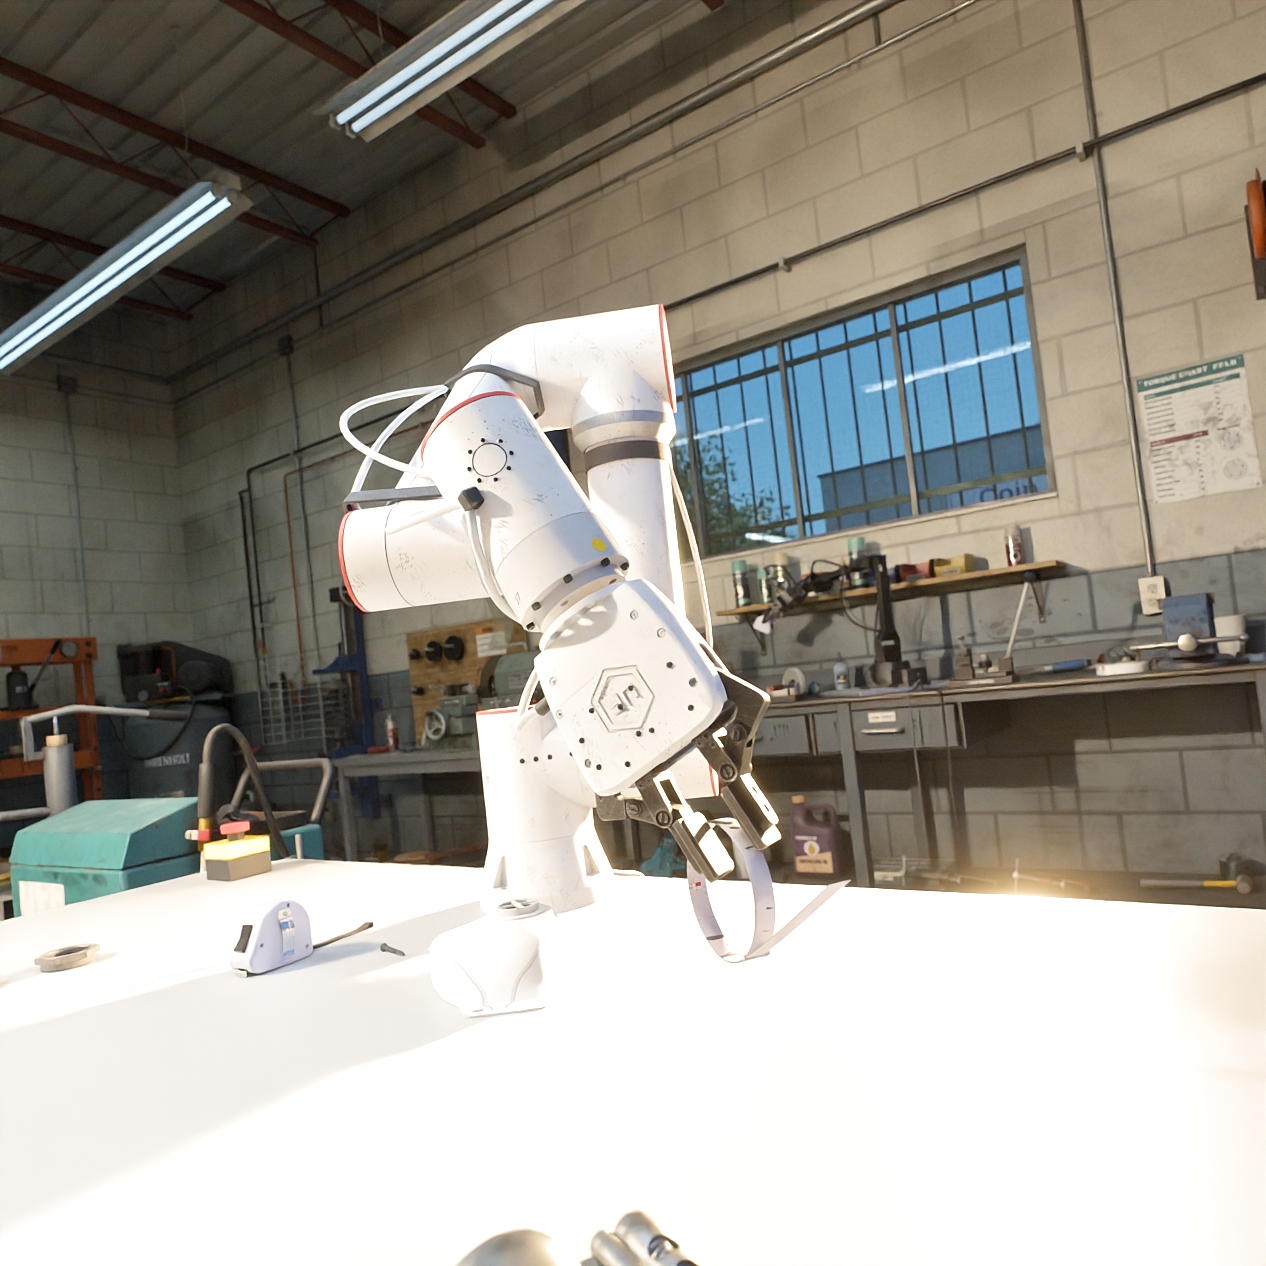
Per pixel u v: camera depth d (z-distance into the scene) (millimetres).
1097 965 626
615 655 533
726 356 3923
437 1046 612
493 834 981
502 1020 647
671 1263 282
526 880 945
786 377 3794
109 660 5873
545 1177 433
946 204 3331
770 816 518
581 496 574
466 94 4361
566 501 560
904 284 3441
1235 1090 443
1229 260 2843
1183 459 2930
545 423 1012
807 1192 397
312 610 5540
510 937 713
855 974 661
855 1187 397
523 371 972
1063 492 3140
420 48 2937
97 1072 636
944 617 3388
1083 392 3095
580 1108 500
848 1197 390
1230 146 2832
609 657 534
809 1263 351
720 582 3929
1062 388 3132
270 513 5781
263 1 3658
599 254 4237
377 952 864
